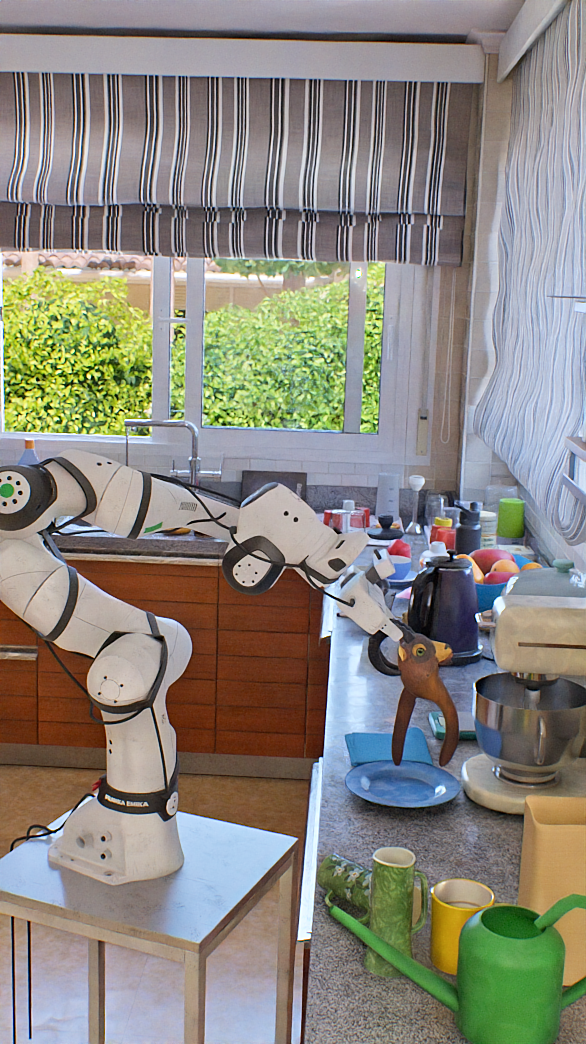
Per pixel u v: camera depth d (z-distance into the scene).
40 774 4.244
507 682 2.177
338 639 2.989
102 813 1.940
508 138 4.128
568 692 2.145
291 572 4.072
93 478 1.943
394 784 2.129
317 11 3.828
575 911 1.520
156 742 1.898
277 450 4.586
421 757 2.226
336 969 1.563
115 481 1.944
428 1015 1.472
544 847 1.500
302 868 2.719
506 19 3.857
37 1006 2.910
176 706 4.186
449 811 2.040
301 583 4.077
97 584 4.117
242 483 4.593
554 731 1.992
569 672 2.012
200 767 4.278
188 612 4.118
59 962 3.098
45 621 1.897
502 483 4.357
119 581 4.110
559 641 1.996
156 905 1.848
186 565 4.087
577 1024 1.463
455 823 1.995
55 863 1.968
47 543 1.964
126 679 1.802
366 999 1.500
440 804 2.066
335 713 2.481
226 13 3.900
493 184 4.159
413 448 4.555
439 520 4.039
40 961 3.100
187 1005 1.773
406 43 4.116
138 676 1.808
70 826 1.971
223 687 4.163
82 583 1.921
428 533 4.241
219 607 4.109
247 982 3.037
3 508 1.872
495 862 1.865
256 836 2.085
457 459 4.543
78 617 1.889
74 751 4.292
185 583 4.099
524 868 1.565
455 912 1.537
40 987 2.988
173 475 4.475
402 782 2.139
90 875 1.929
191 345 4.539
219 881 1.927
